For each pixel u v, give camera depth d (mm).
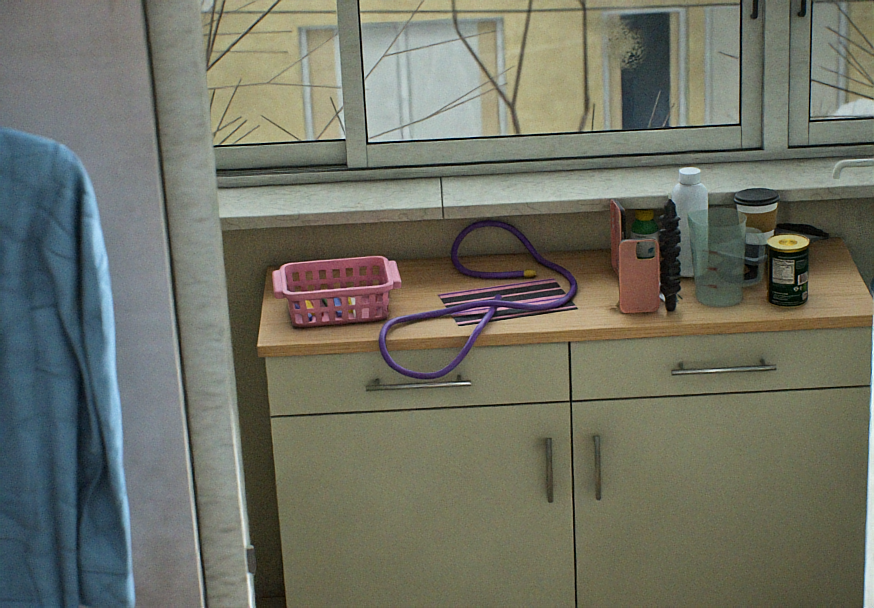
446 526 4433
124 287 2795
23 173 2531
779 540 4467
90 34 2663
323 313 4357
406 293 4456
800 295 4303
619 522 4440
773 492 4423
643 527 4447
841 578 4506
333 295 4285
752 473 4405
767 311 4298
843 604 4531
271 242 4605
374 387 4266
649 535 4454
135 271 2786
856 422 4366
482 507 4418
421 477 4388
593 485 4405
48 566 2732
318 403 4317
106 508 2732
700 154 4630
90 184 2739
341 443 4353
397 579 4478
